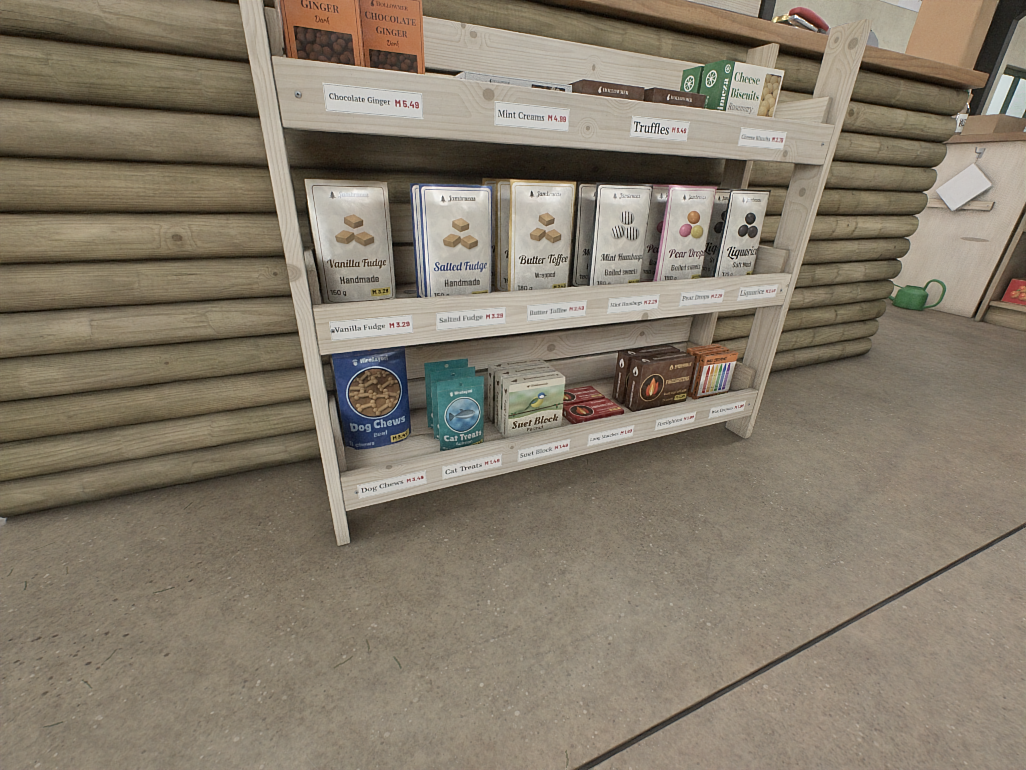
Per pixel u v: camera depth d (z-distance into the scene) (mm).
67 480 817
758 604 695
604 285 800
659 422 987
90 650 595
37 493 801
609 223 802
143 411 816
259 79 491
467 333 714
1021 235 2105
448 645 618
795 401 1362
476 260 721
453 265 708
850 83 828
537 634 637
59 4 589
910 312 2422
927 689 585
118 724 518
